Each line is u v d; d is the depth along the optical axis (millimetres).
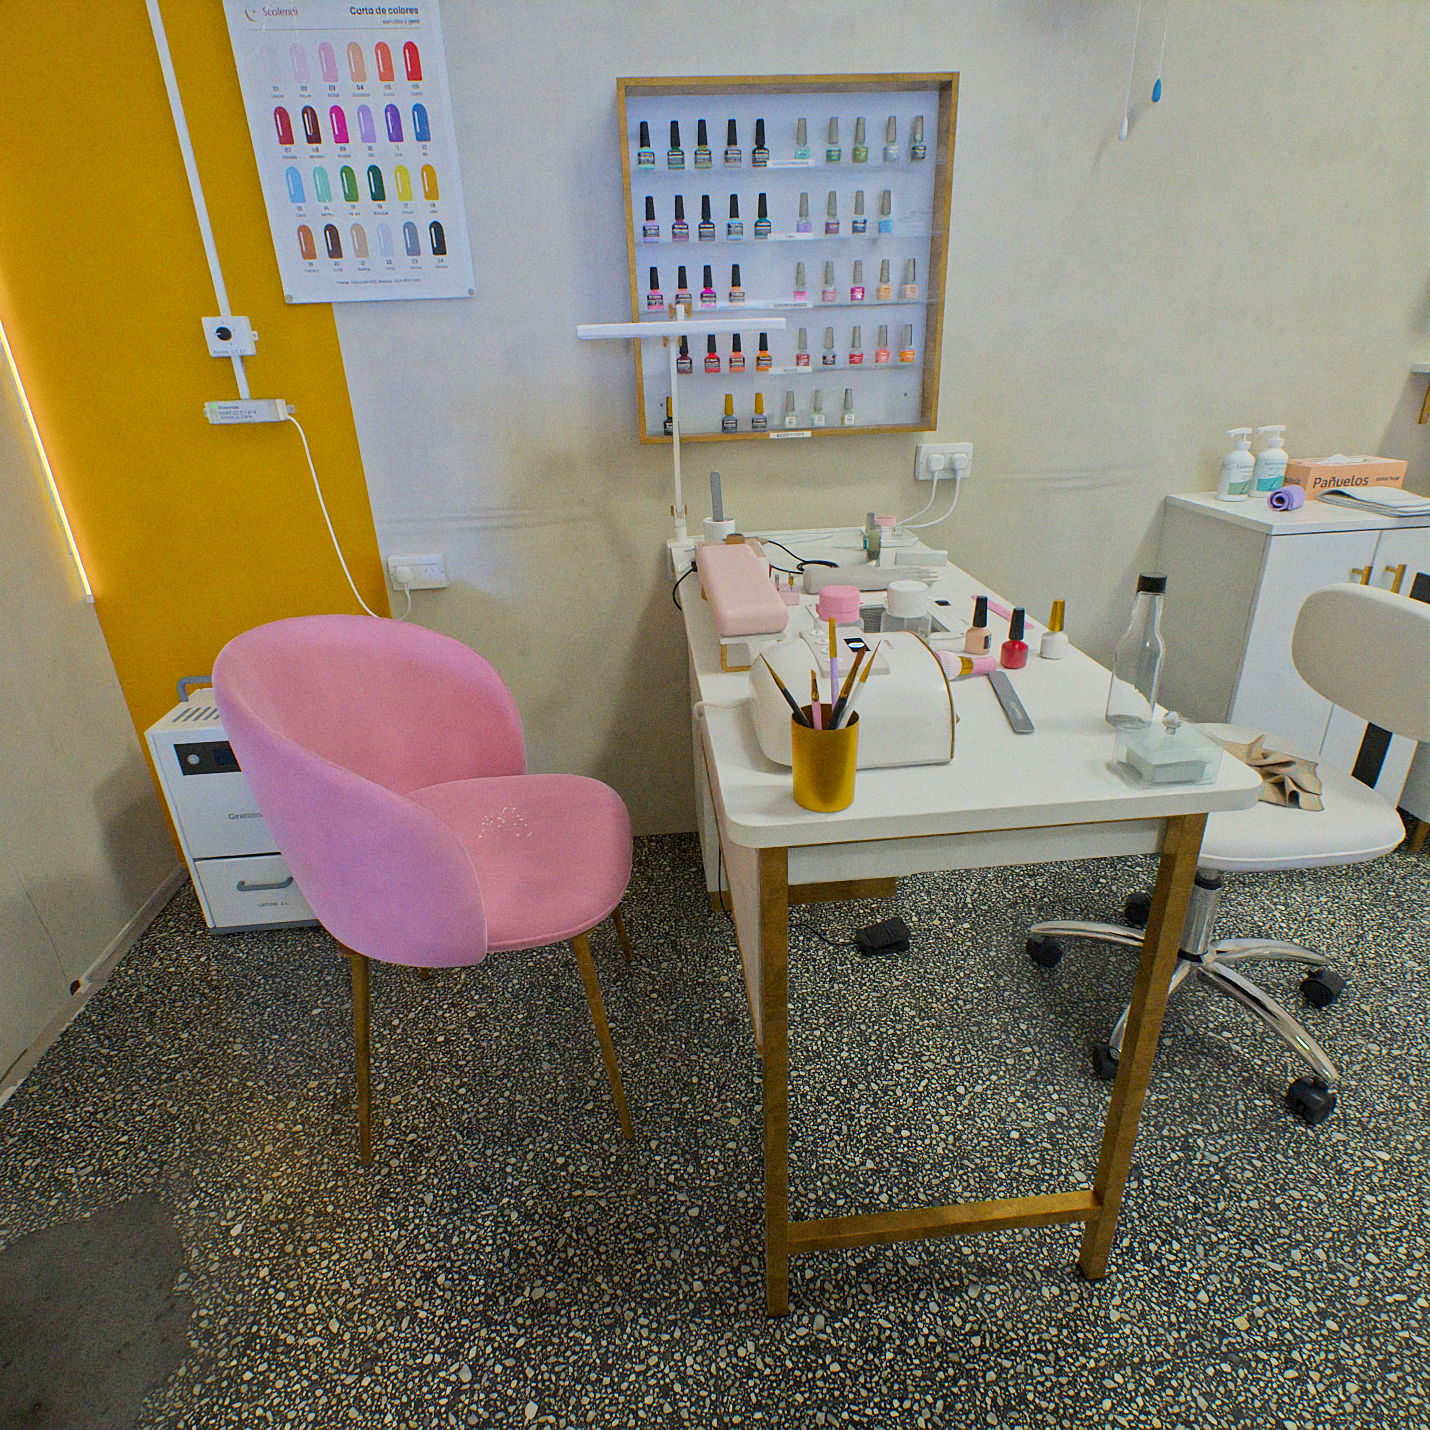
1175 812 811
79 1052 1584
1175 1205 1236
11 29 1469
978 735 931
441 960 1149
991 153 1675
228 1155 1369
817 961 1744
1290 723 1832
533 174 1620
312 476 1796
